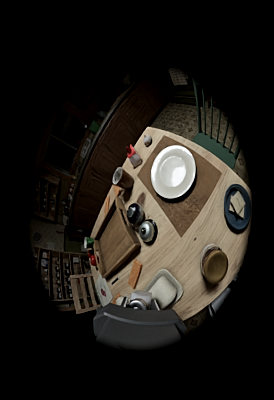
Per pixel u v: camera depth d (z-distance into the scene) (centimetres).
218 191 18.6
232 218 13.8
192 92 69.7
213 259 11.1
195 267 19.4
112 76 88.3
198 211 22.8
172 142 33.8
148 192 38.1
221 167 18.1
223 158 34.3
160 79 92.5
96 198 185.1
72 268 158.0
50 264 109.2
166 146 35.6
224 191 17.0
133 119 132.3
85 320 237.3
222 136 59.4
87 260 191.5
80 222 189.5
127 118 126.1
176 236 26.4
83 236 223.8
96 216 211.7
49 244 136.0
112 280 42.4
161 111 148.9
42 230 133.5
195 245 21.3
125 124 131.5
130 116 126.2
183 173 27.7
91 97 99.0
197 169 24.6
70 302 96.5
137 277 31.3
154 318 5.8
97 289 51.6
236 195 12.8
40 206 125.2
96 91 96.0
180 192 26.4
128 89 89.4
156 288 20.8
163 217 31.2
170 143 34.4
